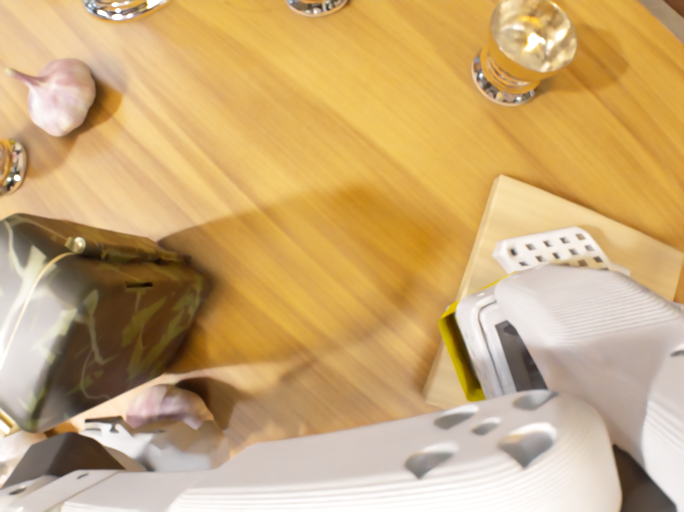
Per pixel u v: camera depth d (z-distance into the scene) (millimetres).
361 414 286
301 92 293
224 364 290
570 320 83
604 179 284
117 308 169
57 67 260
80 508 75
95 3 288
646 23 286
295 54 294
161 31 298
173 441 176
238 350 290
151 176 295
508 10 240
